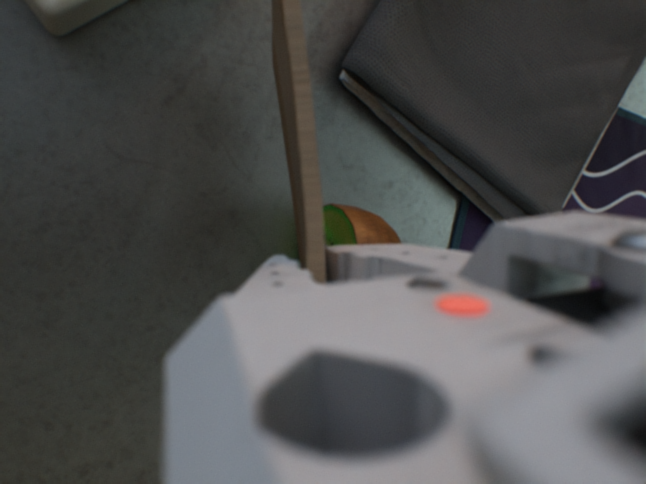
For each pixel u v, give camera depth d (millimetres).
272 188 226
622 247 55
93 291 202
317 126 231
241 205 221
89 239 199
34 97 185
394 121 243
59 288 197
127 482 217
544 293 74
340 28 229
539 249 65
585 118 283
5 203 186
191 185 212
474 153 249
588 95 282
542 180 275
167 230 210
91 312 202
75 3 160
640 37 295
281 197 228
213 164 214
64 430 204
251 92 217
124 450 214
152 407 217
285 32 114
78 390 204
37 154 188
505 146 262
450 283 56
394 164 250
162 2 198
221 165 216
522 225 69
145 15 197
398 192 253
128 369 211
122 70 196
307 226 105
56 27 171
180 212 211
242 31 212
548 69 268
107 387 208
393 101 229
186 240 214
